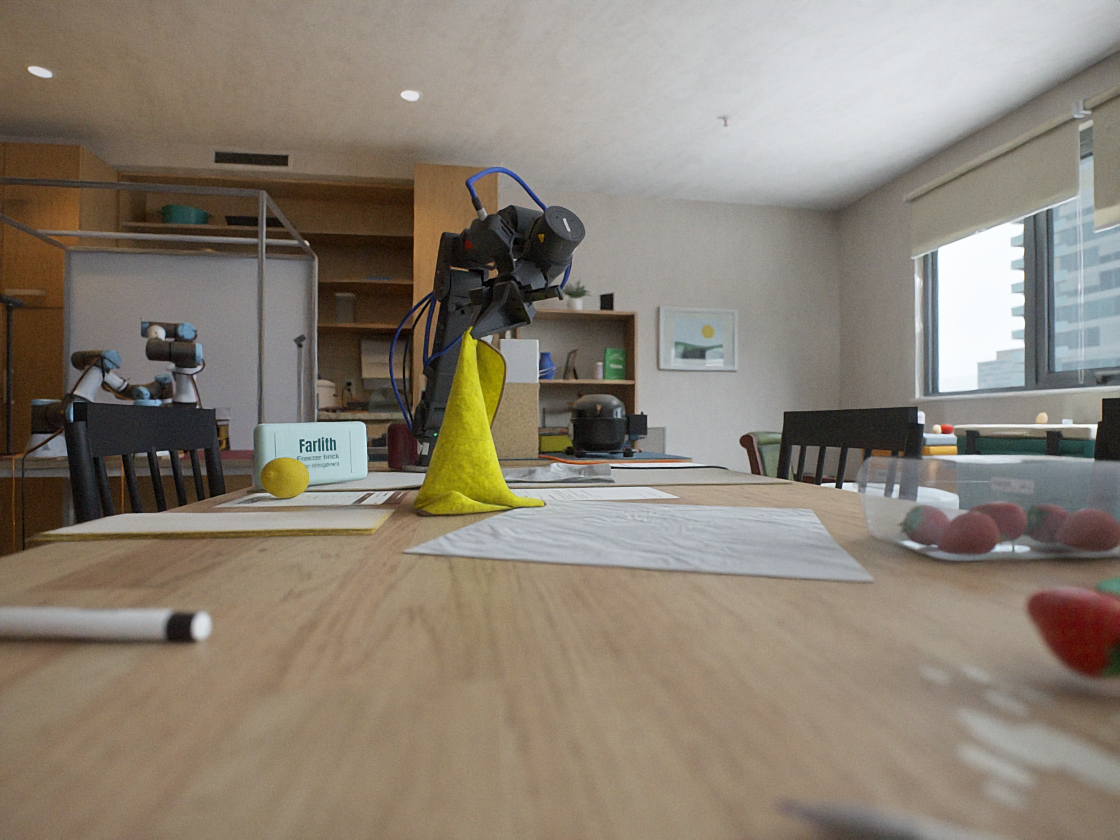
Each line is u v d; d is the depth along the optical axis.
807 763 0.165
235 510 0.659
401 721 0.190
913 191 3.633
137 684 0.214
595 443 1.485
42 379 3.036
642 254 4.229
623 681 0.220
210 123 3.153
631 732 0.183
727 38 2.470
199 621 0.257
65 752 0.167
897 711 0.195
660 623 0.285
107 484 0.829
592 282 4.170
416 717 0.192
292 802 0.147
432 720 0.190
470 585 0.354
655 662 0.238
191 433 1.069
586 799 0.150
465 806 0.147
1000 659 0.237
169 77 2.718
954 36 2.423
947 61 2.596
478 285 1.063
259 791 0.152
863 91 2.854
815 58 2.598
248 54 2.560
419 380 3.317
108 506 0.826
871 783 0.155
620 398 4.167
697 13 2.317
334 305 3.873
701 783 0.156
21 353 3.019
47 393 3.040
